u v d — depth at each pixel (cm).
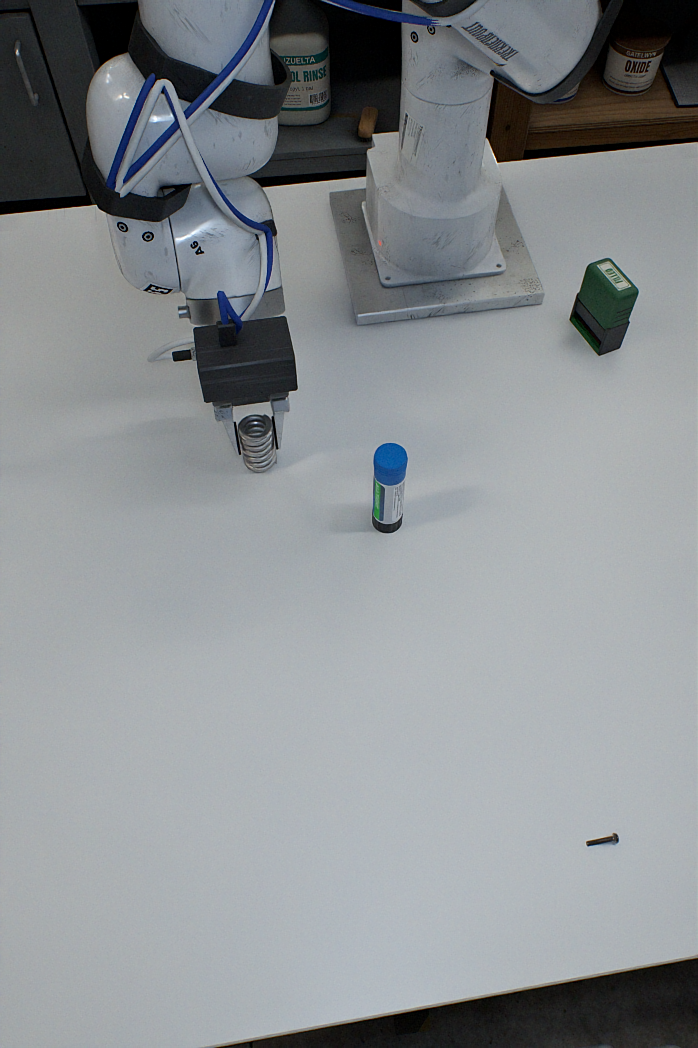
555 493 73.3
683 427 77.0
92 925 55.6
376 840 58.4
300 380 80.0
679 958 54.5
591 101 203.7
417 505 72.7
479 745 61.8
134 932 55.4
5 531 71.4
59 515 72.2
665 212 92.5
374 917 55.8
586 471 74.5
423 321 84.0
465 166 76.7
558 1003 119.0
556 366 80.9
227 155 55.9
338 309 84.9
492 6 50.5
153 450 75.8
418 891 56.6
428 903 56.3
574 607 67.6
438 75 69.4
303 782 60.4
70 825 58.9
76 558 70.0
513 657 65.4
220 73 51.0
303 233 90.8
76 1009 53.1
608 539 70.9
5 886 56.9
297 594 68.3
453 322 83.9
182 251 61.7
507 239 88.0
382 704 63.4
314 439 76.4
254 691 64.0
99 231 91.1
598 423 77.3
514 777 60.6
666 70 209.8
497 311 84.7
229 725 62.6
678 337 82.8
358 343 82.5
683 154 98.2
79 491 73.5
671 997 119.4
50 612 67.5
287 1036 117.0
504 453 75.5
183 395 79.1
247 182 62.4
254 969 54.3
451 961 54.5
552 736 62.1
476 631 66.5
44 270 87.9
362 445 76.0
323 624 66.9
